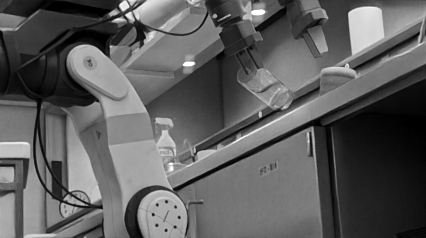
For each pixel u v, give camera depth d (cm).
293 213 204.6
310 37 213.9
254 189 220.5
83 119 213.5
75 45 203.1
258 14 476.3
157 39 389.0
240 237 225.1
